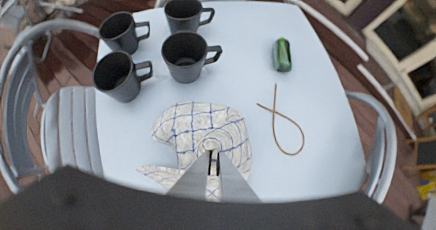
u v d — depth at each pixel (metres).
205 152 0.142
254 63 0.419
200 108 0.277
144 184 0.293
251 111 0.381
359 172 0.400
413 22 2.977
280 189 0.344
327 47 1.521
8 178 0.078
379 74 1.518
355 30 1.401
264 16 0.482
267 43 0.449
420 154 1.191
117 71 0.311
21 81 0.178
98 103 0.314
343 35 1.289
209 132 0.174
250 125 0.372
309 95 0.429
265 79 0.412
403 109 1.505
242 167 0.232
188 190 0.075
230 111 0.260
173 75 0.329
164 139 0.292
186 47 0.344
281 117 0.392
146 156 0.310
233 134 0.190
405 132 1.548
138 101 0.336
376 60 1.583
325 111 0.427
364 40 1.406
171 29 0.352
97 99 0.315
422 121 1.538
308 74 0.449
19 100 0.176
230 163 0.122
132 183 0.288
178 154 0.252
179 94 0.359
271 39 0.457
